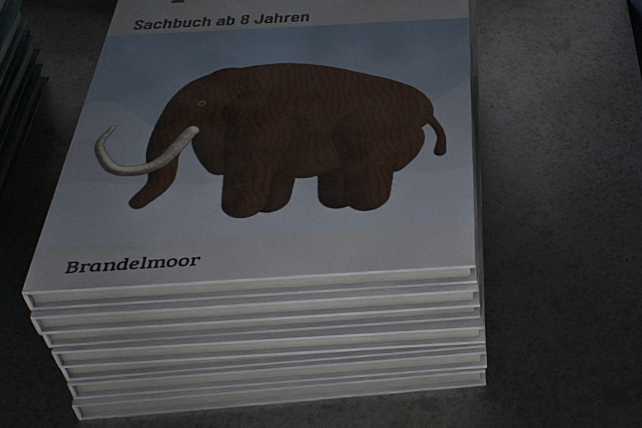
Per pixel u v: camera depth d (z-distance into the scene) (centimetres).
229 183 60.5
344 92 65.5
